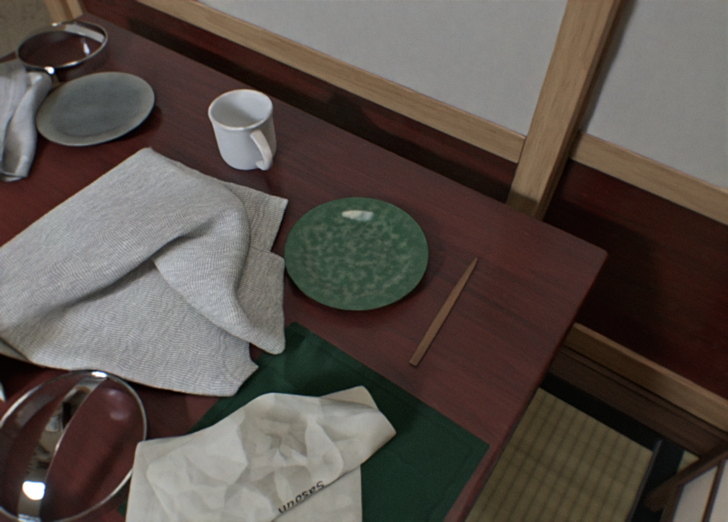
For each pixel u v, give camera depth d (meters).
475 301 0.467
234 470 0.356
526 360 0.434
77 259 0.427
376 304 0.448
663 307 0.641
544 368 0.433
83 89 0.625
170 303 0.443
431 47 0.539
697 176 0.508
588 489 0.663
